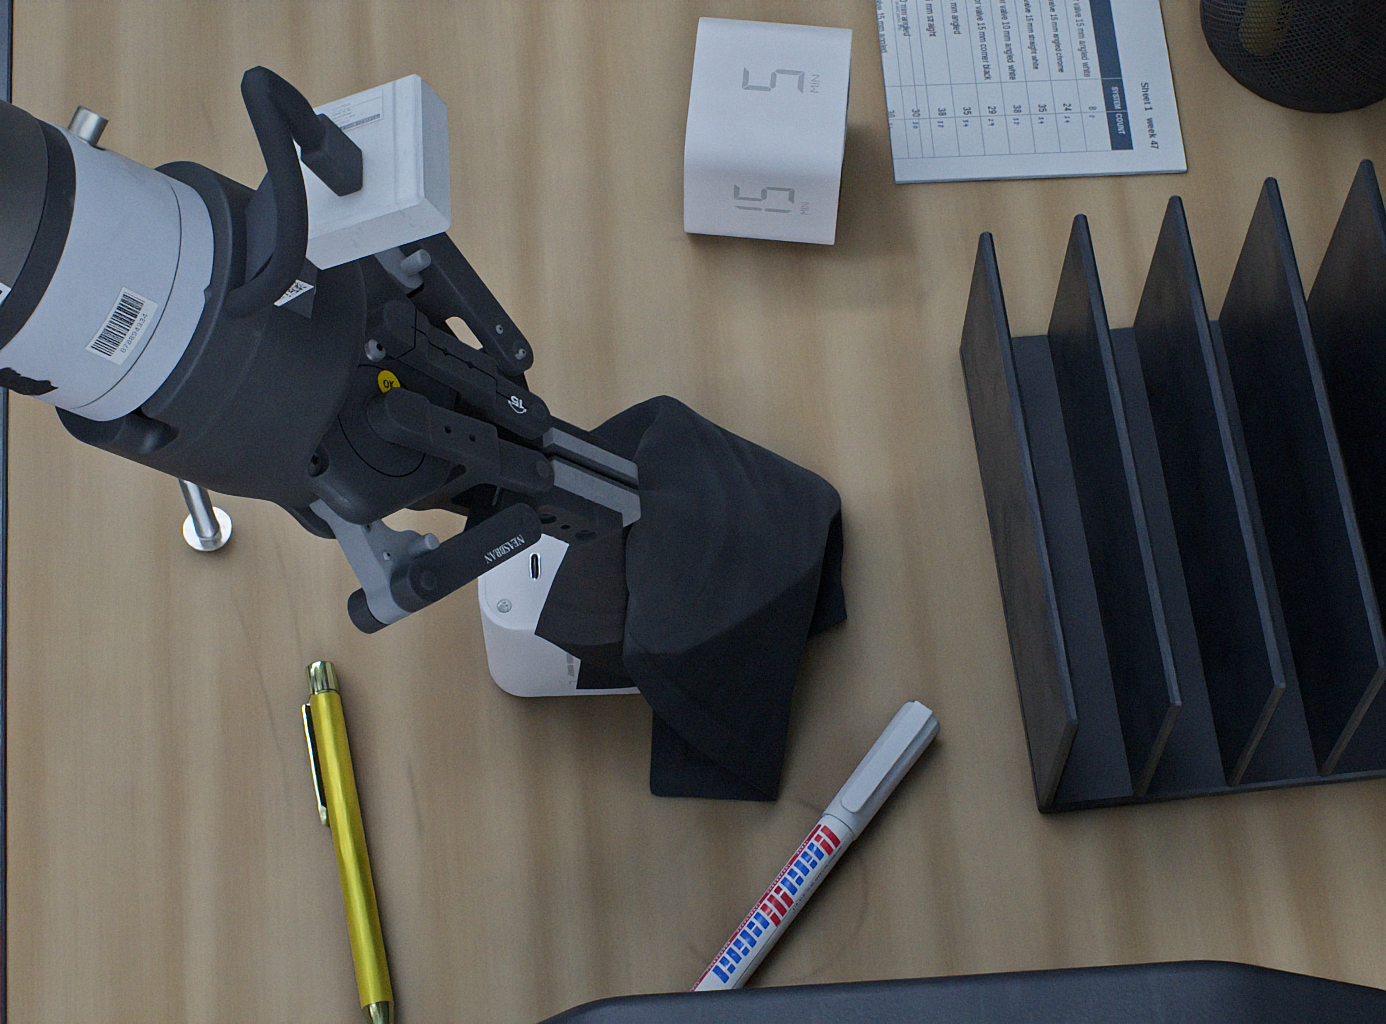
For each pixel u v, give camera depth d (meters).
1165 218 0.878
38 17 1.007
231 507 0.917
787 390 0.938
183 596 0.903
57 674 0.890
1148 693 0.830
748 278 0.958
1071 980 0.662
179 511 0.916
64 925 0.852
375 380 0.726
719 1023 0.660
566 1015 0.670
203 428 0.673
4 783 0.874
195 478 0.696
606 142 0.983
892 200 0.972
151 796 0.871
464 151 0.981
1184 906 0.856
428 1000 0.842
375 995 0.832
